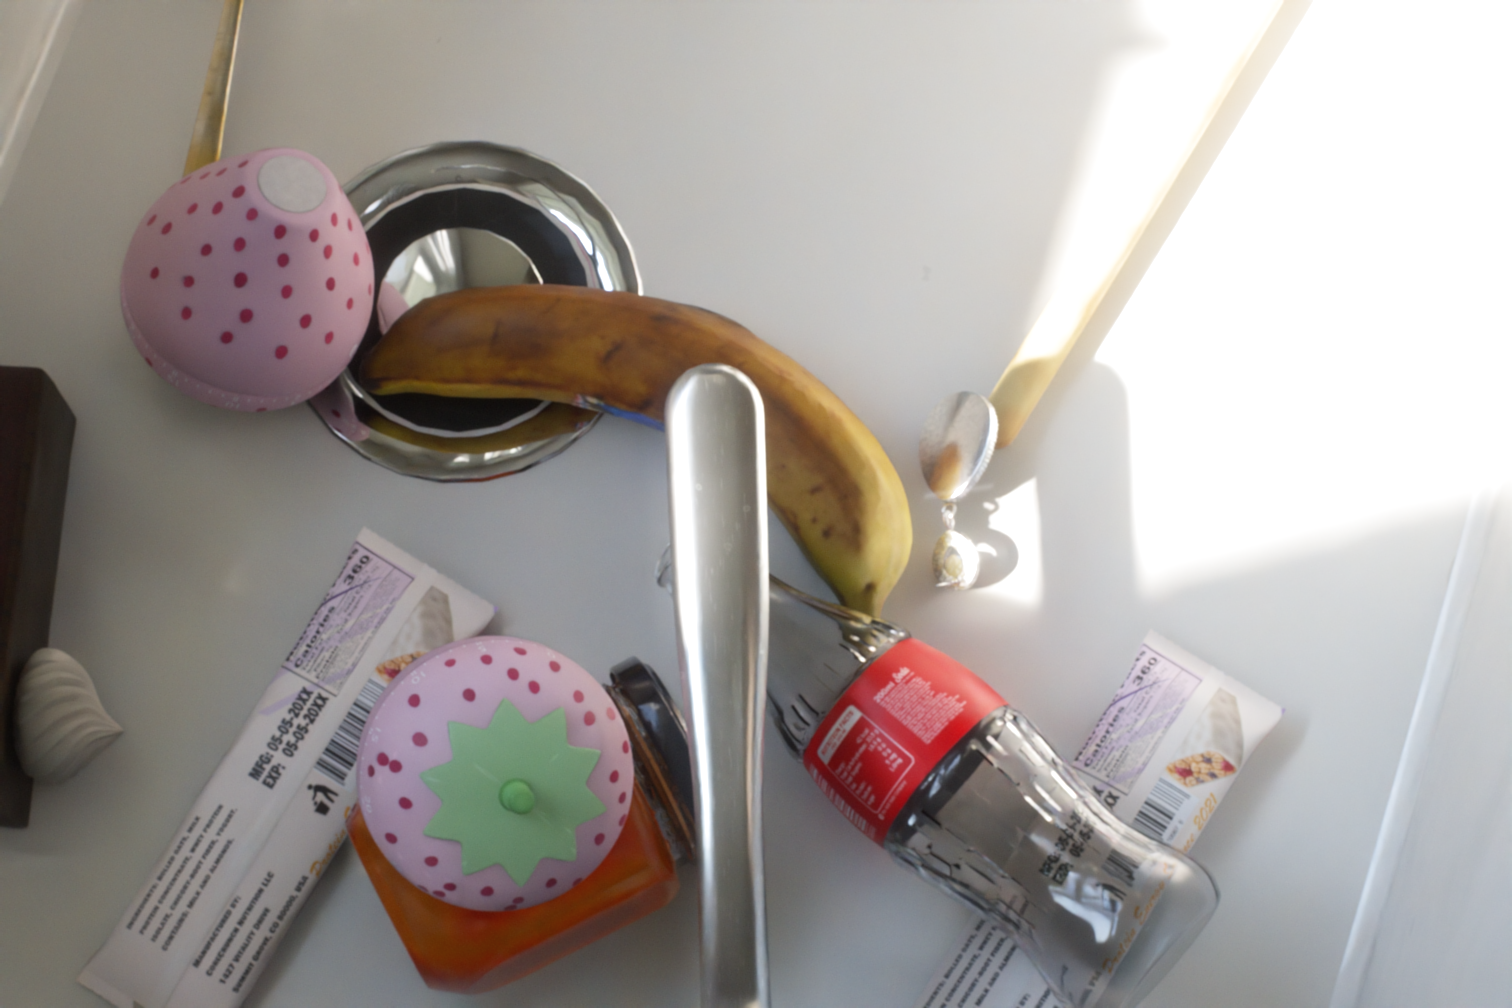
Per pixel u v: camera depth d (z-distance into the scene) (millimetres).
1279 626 933
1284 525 940
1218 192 964
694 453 845
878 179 964
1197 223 962
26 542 887
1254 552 938
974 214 962
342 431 942
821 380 949
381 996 904
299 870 901
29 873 911
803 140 967
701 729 831
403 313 937
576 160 965
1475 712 863
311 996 904
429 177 962
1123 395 949
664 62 973
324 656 912
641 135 967
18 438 888
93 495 938
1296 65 975
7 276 954
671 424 849
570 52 973
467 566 934
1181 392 949
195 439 943
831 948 909
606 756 835
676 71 972
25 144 964
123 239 957
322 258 886
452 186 962
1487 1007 724
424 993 905
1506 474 934
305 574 933
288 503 938
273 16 975
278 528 937
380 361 929
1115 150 967
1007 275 957
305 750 906
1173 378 950
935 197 963
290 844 901
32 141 965
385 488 940
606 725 837
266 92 969
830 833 917
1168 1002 906
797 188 963
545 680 831
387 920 910
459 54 973
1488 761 821
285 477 940
